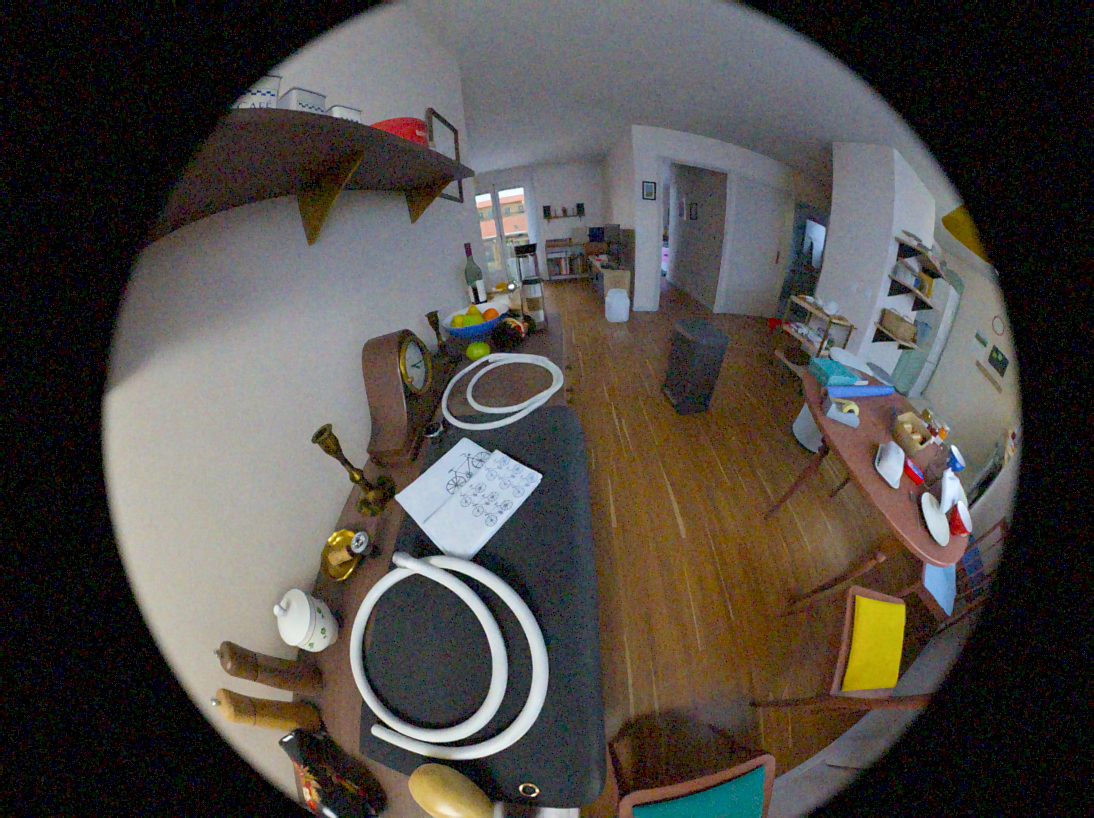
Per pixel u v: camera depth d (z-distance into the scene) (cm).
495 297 119.7
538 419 52.9
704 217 283.0
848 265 111.3
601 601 95.4
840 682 21.2
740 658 65.3
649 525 119.3
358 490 42.7
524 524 36.4
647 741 47.9
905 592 30.5
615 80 78.7
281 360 27.4
